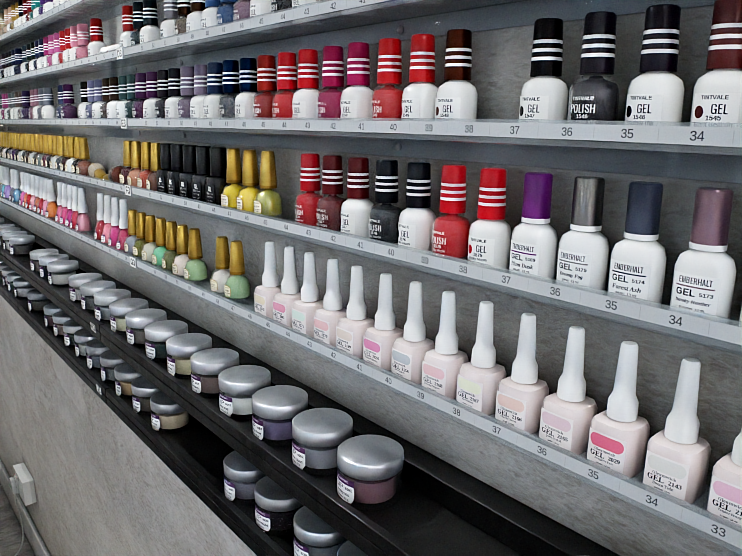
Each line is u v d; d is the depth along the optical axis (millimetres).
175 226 876
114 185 956
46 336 1210
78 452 1609
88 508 1615
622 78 385
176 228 878
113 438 1346
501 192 438
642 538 416
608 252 388
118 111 941
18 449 2341
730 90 307
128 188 911
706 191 326
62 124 1127
